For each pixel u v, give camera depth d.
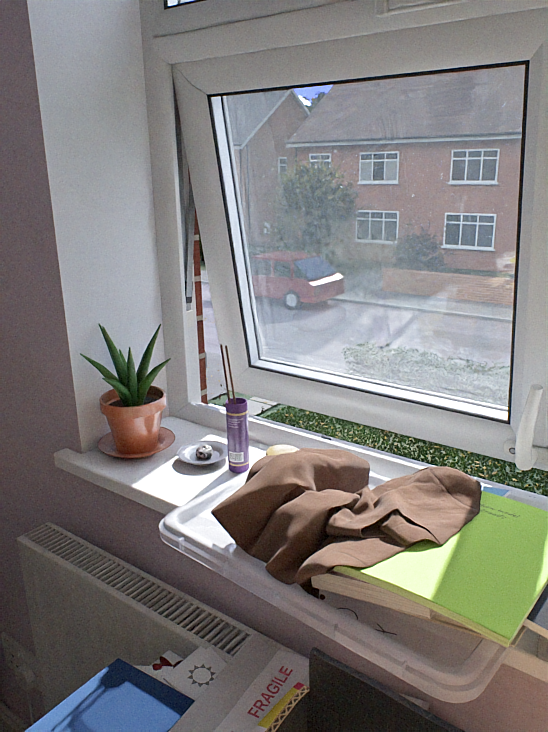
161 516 0.925
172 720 0.671
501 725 0.656
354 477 0.829
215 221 1.066
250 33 0.848
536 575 0.574
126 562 1.015
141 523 0.961
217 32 0.879
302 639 0.808
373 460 0.917
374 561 0.596
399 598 0.583
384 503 0.678
